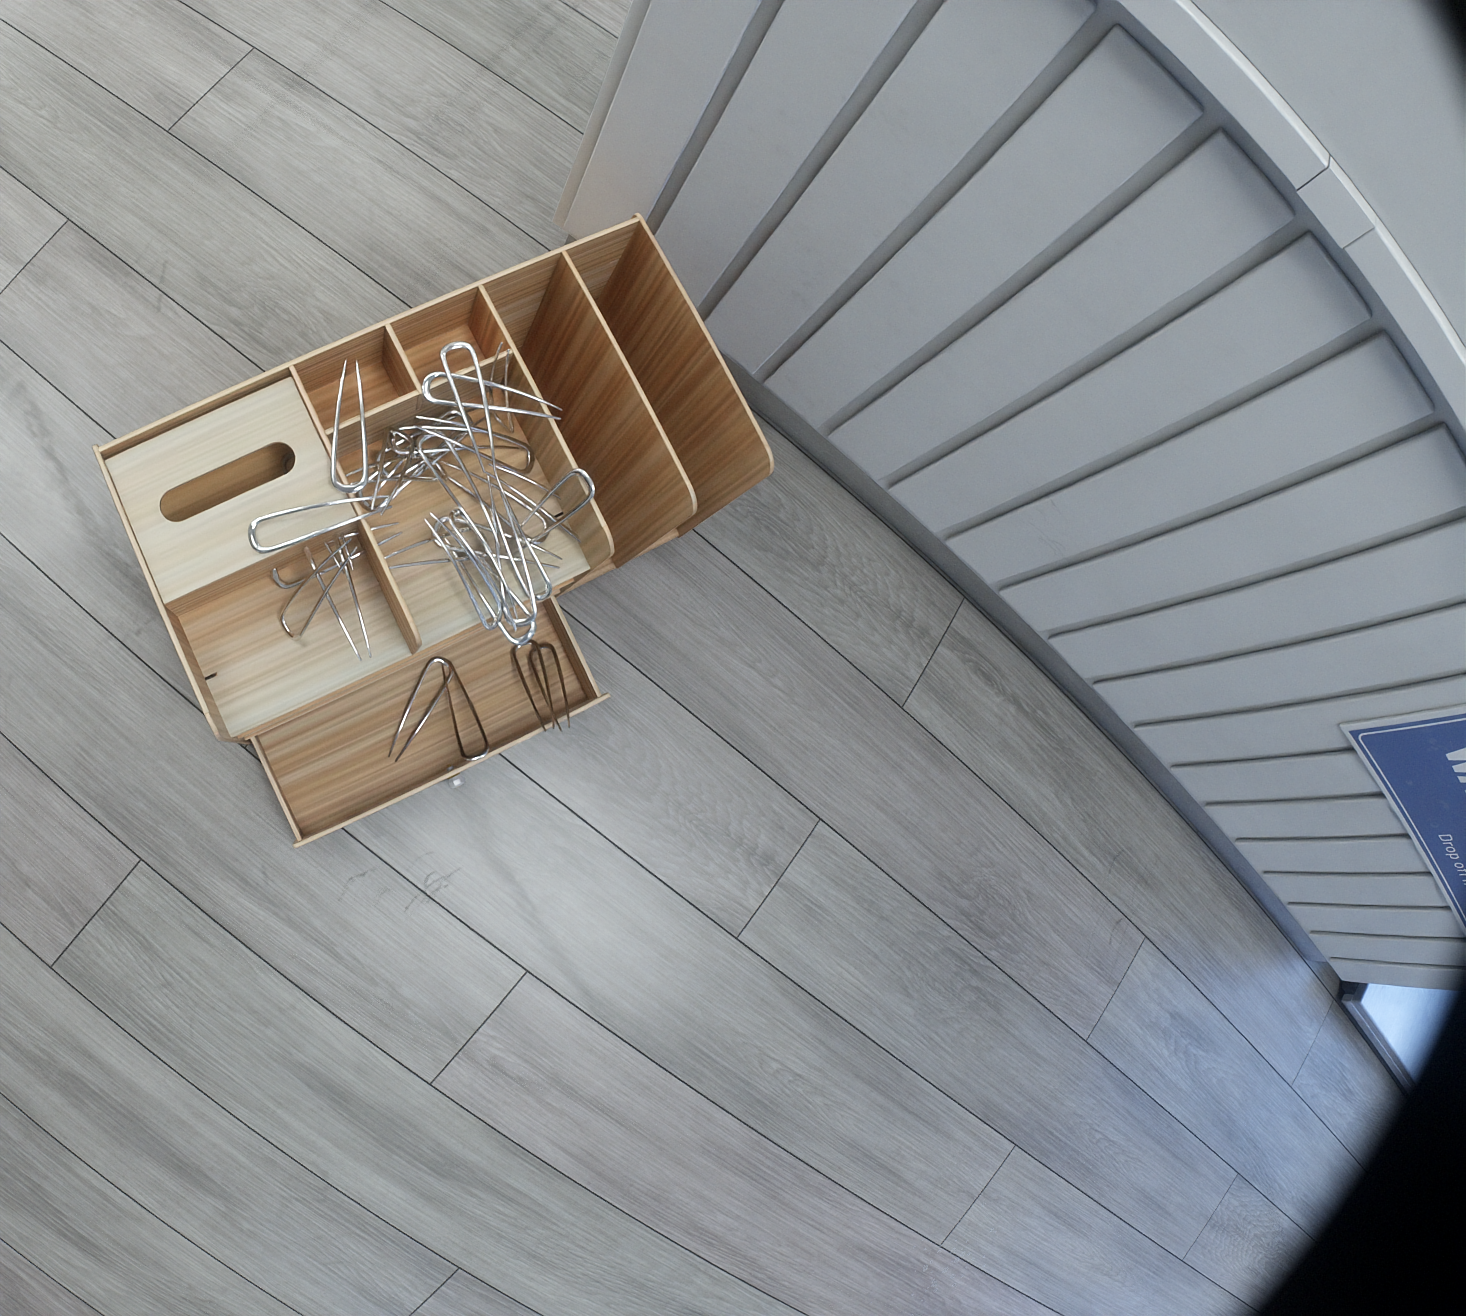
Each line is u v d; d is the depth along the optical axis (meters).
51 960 1.193
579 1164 1.141
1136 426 0.777
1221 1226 1.051
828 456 1.305
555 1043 1.177
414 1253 1.114
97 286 1.373
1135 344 0.716
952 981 1.183
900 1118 1.142
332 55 1.452
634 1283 1.099
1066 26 0.546
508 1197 1.132
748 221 1.000
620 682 1.271
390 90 1.440
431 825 1.235
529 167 1.416
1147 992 1.165
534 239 1.393
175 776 1.244
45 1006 1.180
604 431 1.136
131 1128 1.148
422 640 1.047
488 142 1.423
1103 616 1.037
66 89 1.440
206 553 0.975
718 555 1.305
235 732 1.027
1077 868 1.212
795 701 1.266
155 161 1.414
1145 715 1.088
